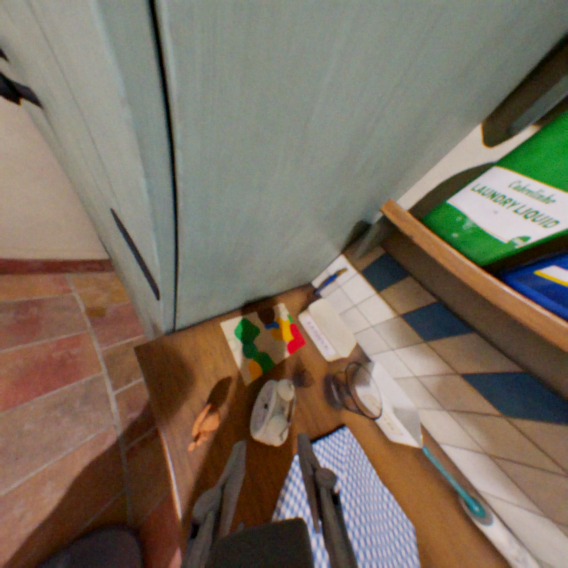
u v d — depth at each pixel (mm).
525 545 530
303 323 543
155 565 727
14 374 789
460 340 459
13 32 209
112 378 876
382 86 167
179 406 284
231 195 156
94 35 88
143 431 835
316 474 127
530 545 524
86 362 871
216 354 354
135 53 89
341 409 446
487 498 543
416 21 149
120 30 85
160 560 734
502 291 254
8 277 939
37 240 876
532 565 450
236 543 54
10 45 261
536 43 276
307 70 123
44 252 924
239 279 309
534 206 268
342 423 425
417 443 440
